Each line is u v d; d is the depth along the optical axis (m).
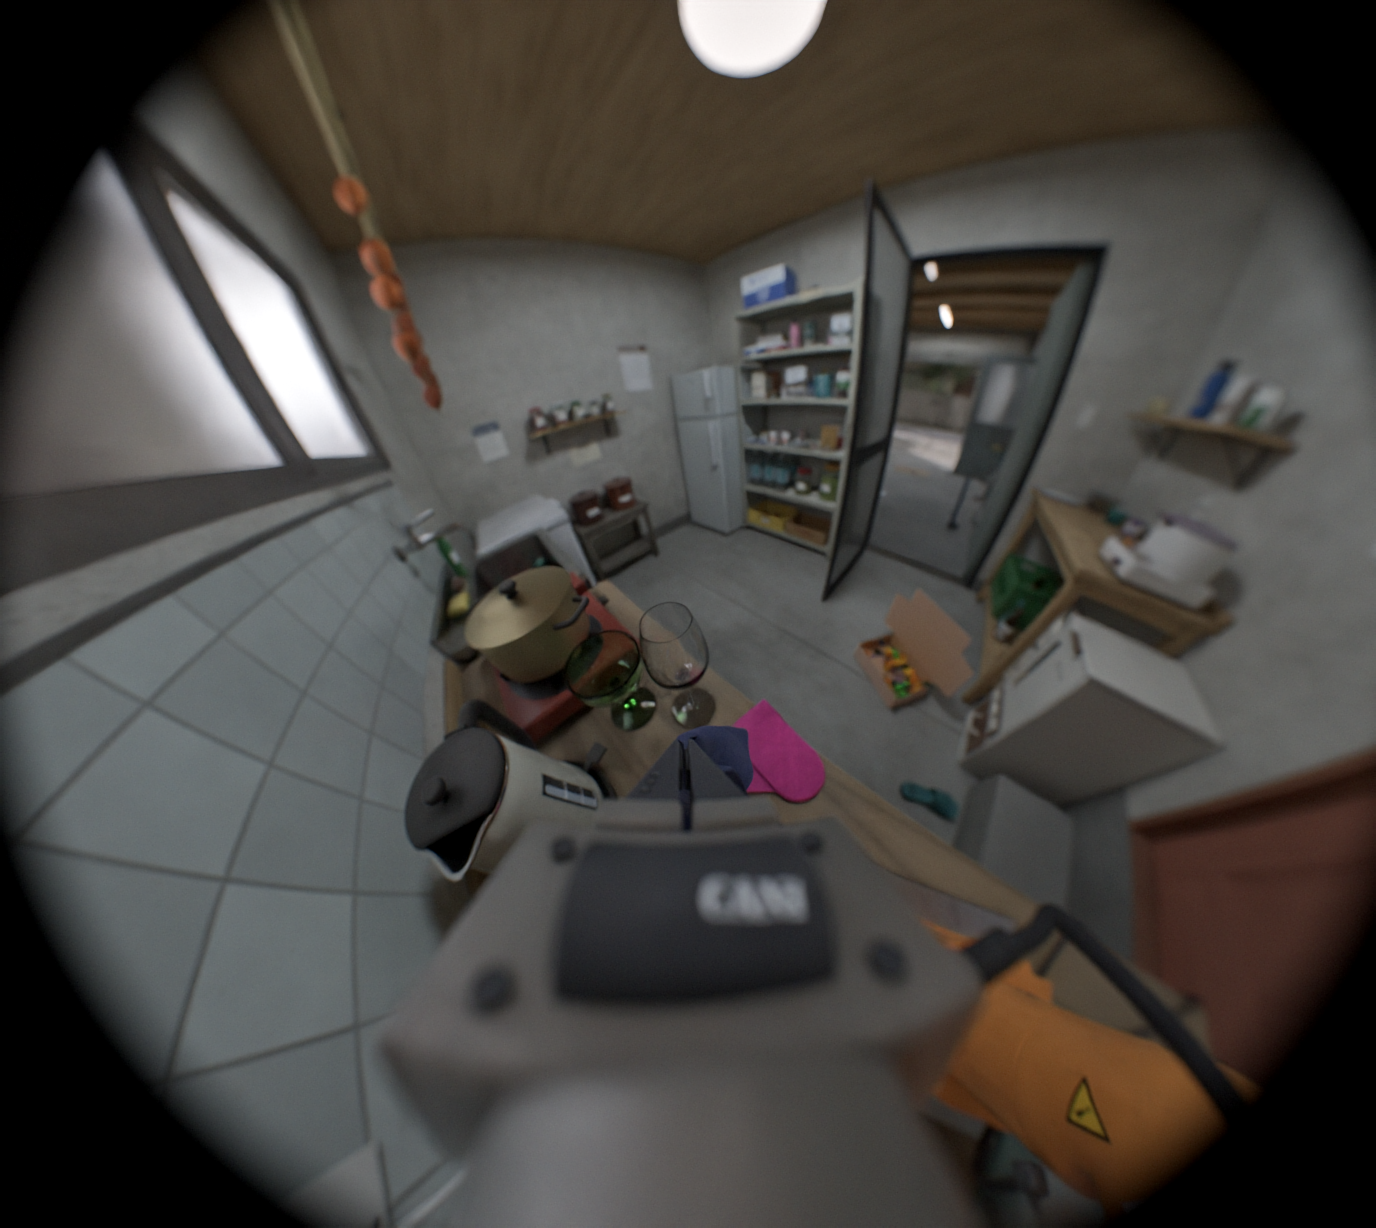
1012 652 0.752
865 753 0.950
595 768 0.364
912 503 2.786
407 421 0.960
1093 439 0.686
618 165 0.571
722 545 2.399
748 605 1.755
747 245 1.316
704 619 1.701
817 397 1.477
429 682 0.409
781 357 1.715
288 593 0.170
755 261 1.367
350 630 0.257
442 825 0.135
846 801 0.290
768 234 1.188
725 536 2.526
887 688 1.076
